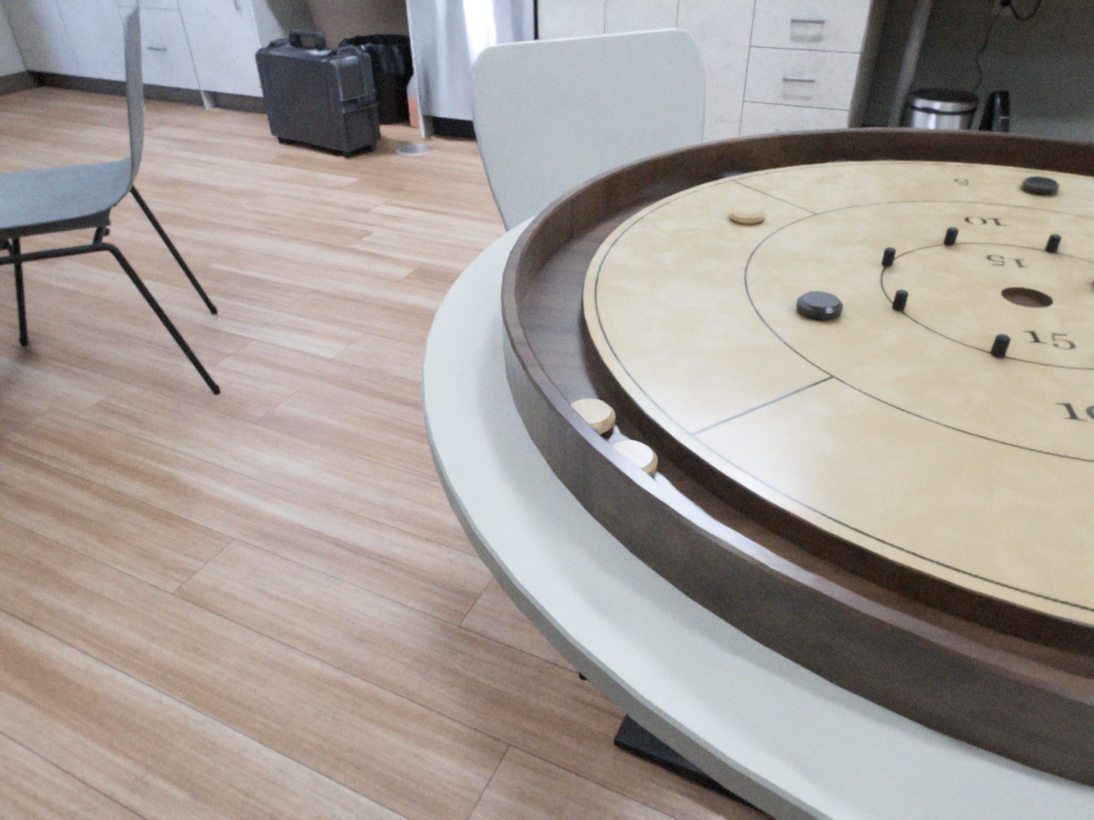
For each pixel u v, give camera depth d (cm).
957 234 65.6
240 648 127.3
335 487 160.3
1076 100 303.0
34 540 149.0
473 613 132.4
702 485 43.7
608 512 41.4
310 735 114.2
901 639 30.7
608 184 77.1
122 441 174.7
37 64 461.4
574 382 52.9
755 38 285.5
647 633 36.5
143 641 128.8
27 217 162.3
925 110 273.8
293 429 177.3
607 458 39.9
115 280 244.9
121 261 166.0
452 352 58.1
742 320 55.9
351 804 105.6
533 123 123.2
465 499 44.5
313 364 200.7
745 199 76.1
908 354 51.6
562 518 43.0
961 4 303.2
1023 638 34.8
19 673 124.1
